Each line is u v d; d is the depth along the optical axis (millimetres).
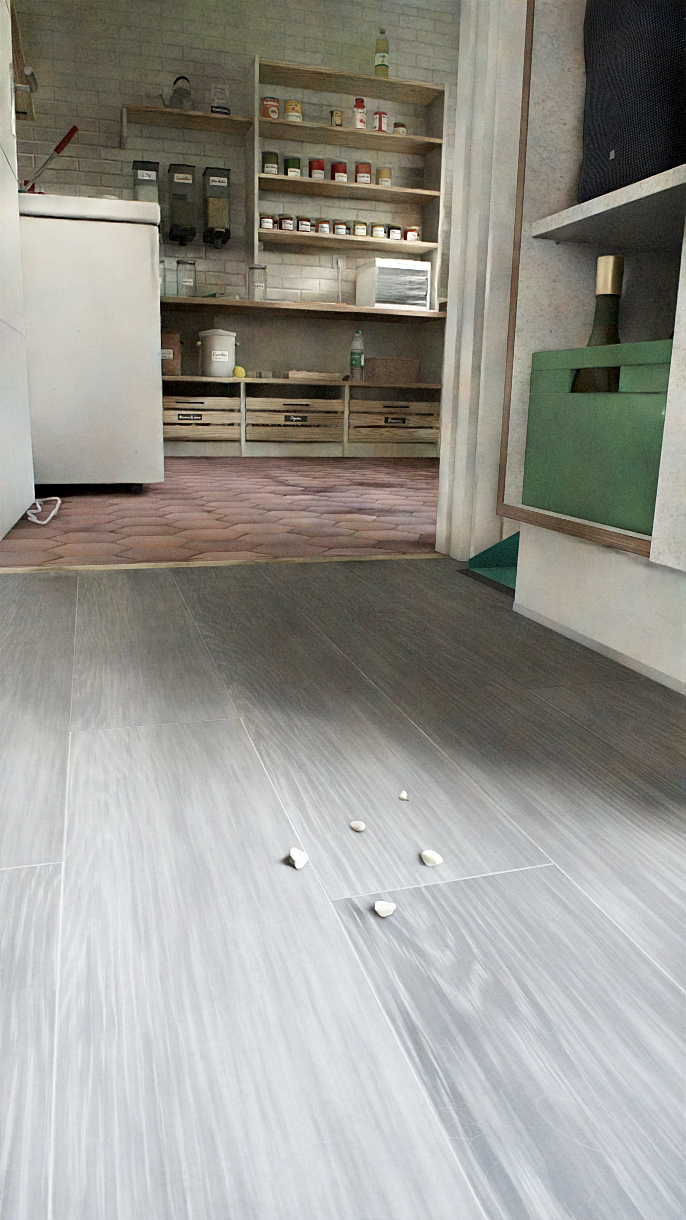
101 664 891
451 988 403
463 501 1514
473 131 1392
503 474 1105
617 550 935
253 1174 299
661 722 759
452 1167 304
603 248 1064
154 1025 373
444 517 1570
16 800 582
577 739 716
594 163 920
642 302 1099
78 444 2391
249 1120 323
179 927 445
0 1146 307
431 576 1397
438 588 1305
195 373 4663
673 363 741
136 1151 307
